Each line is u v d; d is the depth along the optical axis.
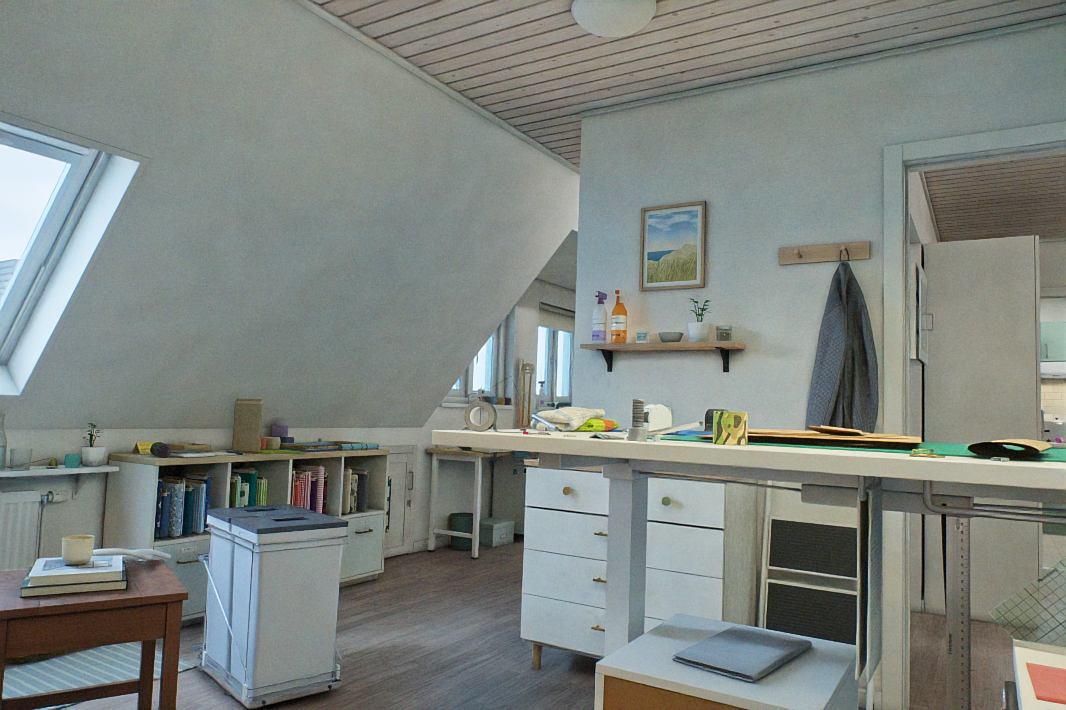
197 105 2.672
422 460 5.377
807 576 2.865
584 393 3.442
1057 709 0.609
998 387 4.018
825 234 2.931
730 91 3.185
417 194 3.709
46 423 3.202
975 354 4.087
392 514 5.087
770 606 2.813
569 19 2.712
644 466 1.415
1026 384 3.952
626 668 1.220
